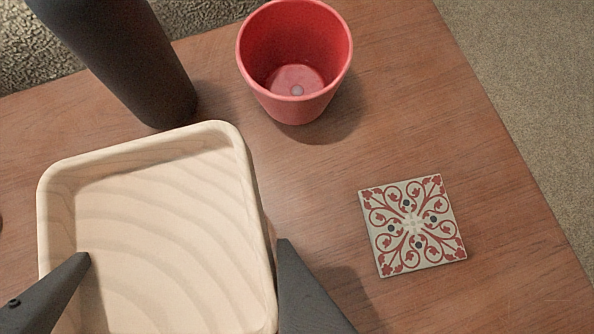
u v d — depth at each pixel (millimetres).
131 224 123
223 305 113
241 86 422
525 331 348
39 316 92
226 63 431
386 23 447
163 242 120
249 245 117
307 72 418
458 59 433
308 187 389
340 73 320
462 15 1098
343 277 363
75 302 116
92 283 119
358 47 437
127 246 121
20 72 494
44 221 113
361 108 415
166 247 120
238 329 111
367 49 436
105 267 120
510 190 388
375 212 373
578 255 899
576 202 938
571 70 1046
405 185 381
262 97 328
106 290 118
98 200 126
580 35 1083
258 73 392
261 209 115
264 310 112
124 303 116
